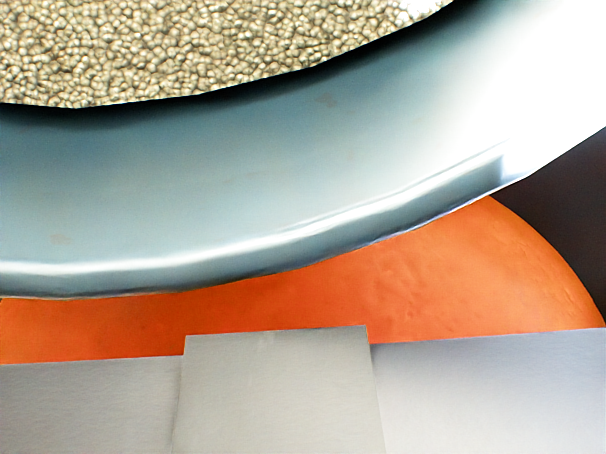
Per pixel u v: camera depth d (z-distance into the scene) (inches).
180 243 3.52
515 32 3.85
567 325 5.44
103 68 4.10
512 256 5.45
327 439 2.86
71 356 5.14
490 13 4.00
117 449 3.01
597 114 3.27
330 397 3.04
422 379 3.22
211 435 2.91
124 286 3.50
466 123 3.54
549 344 3.33
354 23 4.04
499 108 3.51
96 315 5.16
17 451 3.02
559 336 3.36
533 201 5.95
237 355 3.27
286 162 3.85
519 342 3.35
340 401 3.02
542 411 3.05
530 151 3.32
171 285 3.50
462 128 3.52
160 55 4.11
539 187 5.93
